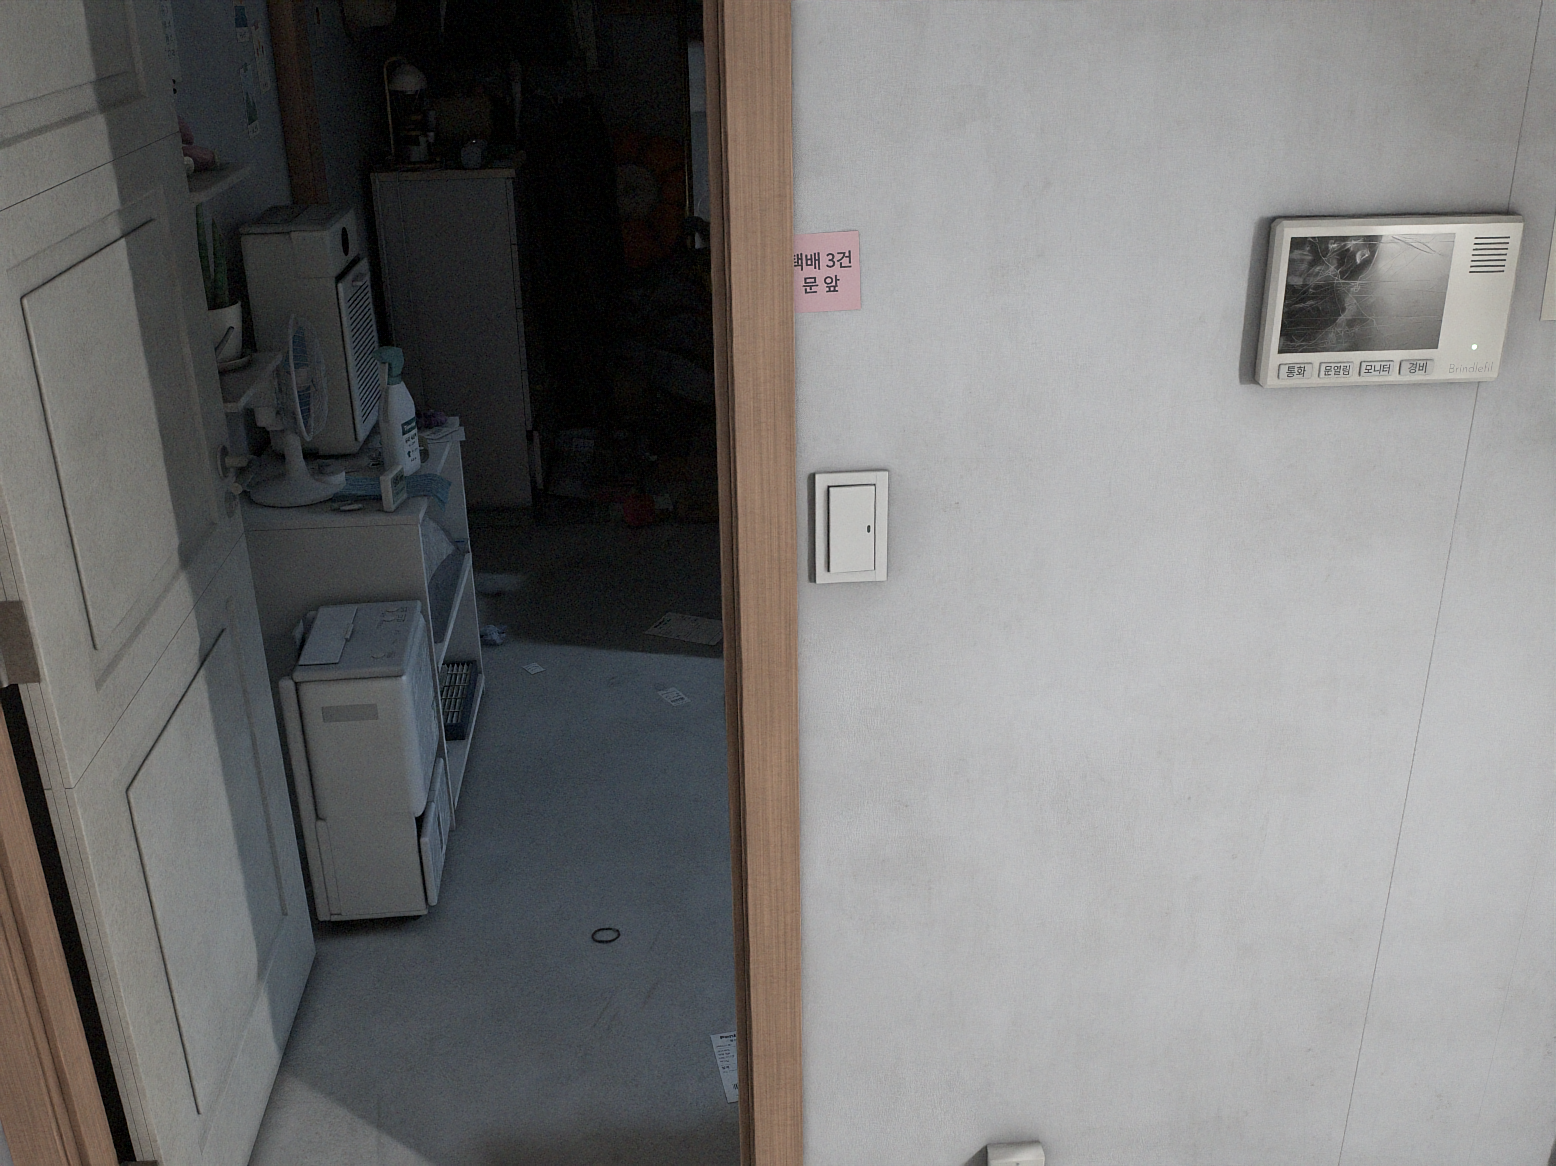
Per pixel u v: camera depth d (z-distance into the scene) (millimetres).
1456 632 1659
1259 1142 1940
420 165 4553
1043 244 1454
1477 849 1780
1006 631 1617
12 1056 1730
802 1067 1834
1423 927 1820
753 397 1482
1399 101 1424
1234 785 1717
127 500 1978
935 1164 1913
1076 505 1565
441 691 3625
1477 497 1596
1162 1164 1942
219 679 2338
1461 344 1498
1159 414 1532
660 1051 2595
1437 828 1763
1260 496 1576
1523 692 1697
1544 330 1526
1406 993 1859
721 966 2804
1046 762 1686
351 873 2853
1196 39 1388
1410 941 1827
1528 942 1842
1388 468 1575
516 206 4687
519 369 4813
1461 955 1842
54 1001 1759
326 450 3244
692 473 5217
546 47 4927
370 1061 2579
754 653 1593
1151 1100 1897
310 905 2994
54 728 1724
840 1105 1862
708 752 3525
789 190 1405
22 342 1689
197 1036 2156
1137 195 1442
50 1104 1770
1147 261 1468
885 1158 1902
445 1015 2687
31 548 1669
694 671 3904
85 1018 2242
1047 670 1640
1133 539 1585
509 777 3434
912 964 1784
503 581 4452
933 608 1600
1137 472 1555
